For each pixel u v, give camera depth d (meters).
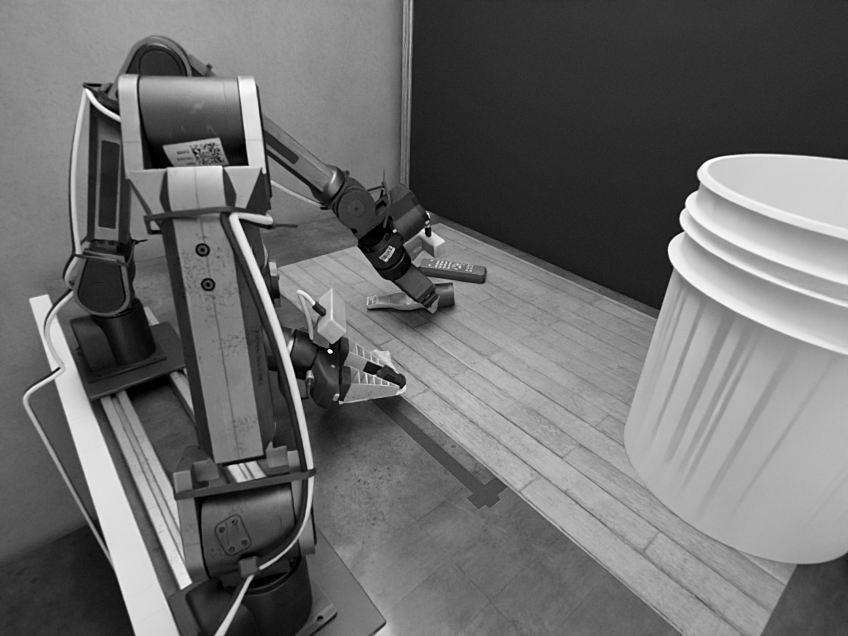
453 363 0.776
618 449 0.631
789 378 0.405
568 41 0.917
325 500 0.548
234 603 0.313
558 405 0.700
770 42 0.691
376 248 0.731
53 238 0.955
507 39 1.016
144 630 0.429
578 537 0.520
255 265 0.285
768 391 0.421
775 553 0.498
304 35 1.100
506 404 0.697
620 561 0.498
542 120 1.015
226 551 0.313
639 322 0.909
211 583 0.351
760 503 0.473
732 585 0.481
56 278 0.988
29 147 0.871
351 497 0.553
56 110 0.874
